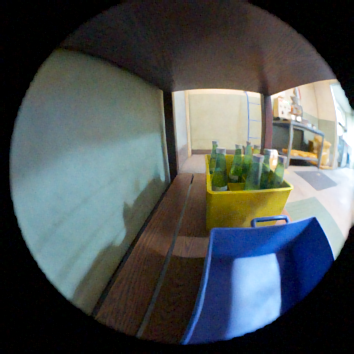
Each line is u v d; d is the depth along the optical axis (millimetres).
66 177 142
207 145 1947
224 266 190
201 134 1897
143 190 488
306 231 123
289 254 141
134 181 421
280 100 1067
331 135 672
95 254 172
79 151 179
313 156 977
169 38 123
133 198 409
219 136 1848
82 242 147
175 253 248
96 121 219
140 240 285
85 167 200
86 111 177
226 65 245
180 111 1290
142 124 460
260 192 231
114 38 71
